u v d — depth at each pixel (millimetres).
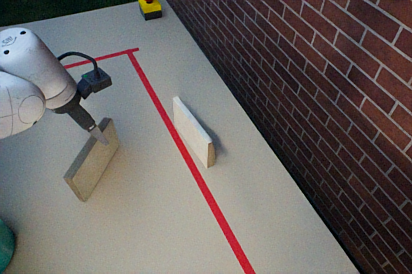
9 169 805
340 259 693
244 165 837
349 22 1040
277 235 722
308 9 1197
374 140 1114
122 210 746
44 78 531
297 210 762
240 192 787
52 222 722
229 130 912
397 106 979
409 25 857
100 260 674
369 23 970
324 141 1384
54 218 728
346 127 1224
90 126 653
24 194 763
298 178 1712
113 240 701
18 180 786
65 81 572
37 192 767
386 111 1024
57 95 569
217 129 912
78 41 1149
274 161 849
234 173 821
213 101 984
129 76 1041
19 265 665
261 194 785
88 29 1198
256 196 781
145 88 1009
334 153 1348
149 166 825
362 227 1344
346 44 1083
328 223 1572
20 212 735
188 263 676
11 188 772
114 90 997
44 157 831
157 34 1195
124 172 811
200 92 1007
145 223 728
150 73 1055
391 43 924
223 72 2184
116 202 758
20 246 688
